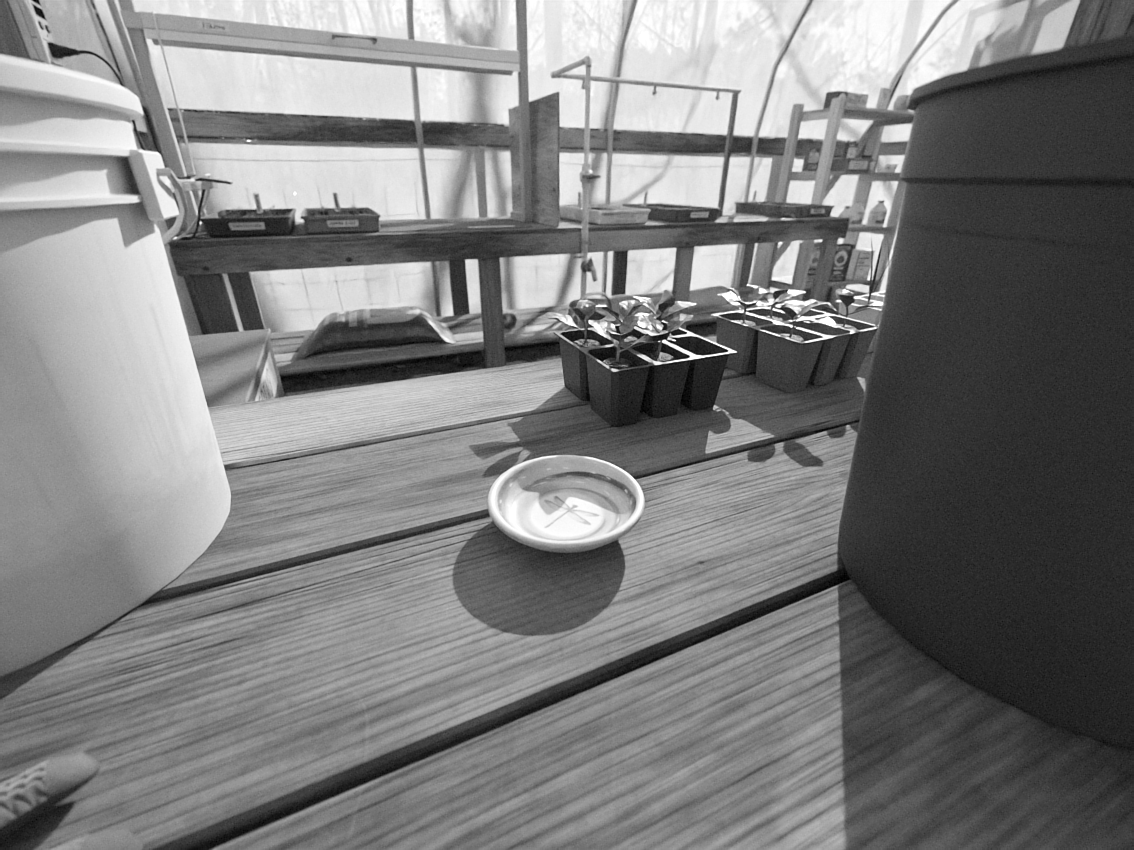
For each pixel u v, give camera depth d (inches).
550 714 8.01
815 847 6.44
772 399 19.49
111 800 6.88
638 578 10.74
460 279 106.17
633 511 11.59
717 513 12.84
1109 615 6.74
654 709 8.09
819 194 121.04
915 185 8.14
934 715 8.03
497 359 89.91
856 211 132.37
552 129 80.40
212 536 11.68
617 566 11.07
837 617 9.81
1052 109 5.68
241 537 11.89
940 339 7.59
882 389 9.22
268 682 8.49
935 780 7.16
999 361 6.81
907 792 7.02
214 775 7.17
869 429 9.80
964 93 6.72
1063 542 6.78
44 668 8.71
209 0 271.18
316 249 70.68
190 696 8.25
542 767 7.29
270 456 15.34
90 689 8.36
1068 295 5.97
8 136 6.98
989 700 8.27
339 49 71.17
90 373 8.43
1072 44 103.43
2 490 7.71
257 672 8.66
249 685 8.44
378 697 8.26
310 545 11.65
